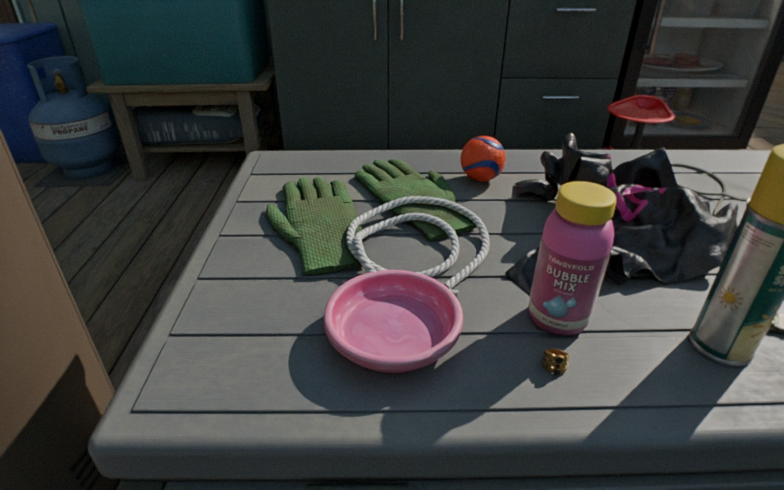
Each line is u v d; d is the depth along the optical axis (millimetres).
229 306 492
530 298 467
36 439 710
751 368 420
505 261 556
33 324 687
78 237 1685
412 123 1937
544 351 423
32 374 689
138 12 1691
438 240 593
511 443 368
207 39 1745
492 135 1967
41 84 1949
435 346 404
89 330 1298
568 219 399
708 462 378
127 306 1381
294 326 468
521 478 399
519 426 377
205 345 447
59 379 742
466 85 1858
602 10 1717
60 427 749
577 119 1933
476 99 1888
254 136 1949
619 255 510
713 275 537
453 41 1772
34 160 2208
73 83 2027
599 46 1783
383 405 391
